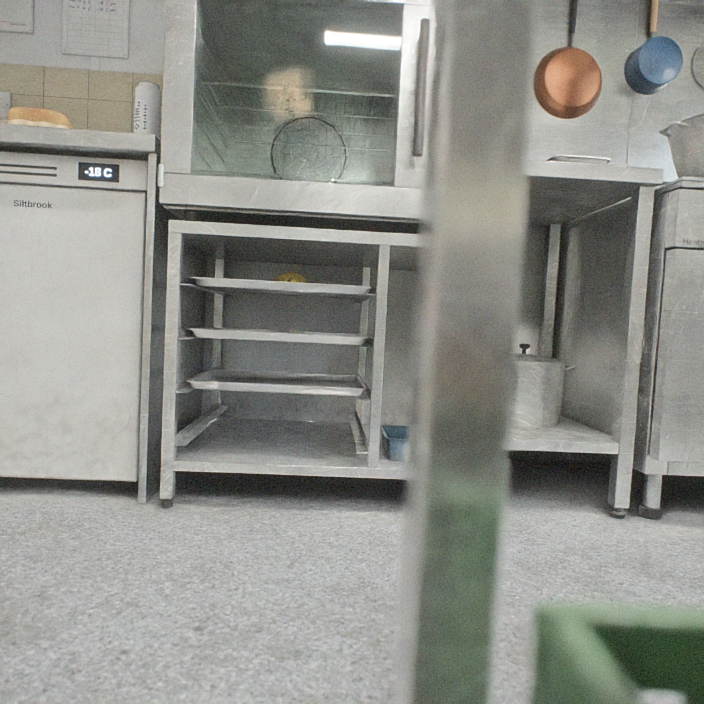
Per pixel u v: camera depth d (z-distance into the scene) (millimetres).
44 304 1386
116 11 1917
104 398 1406
